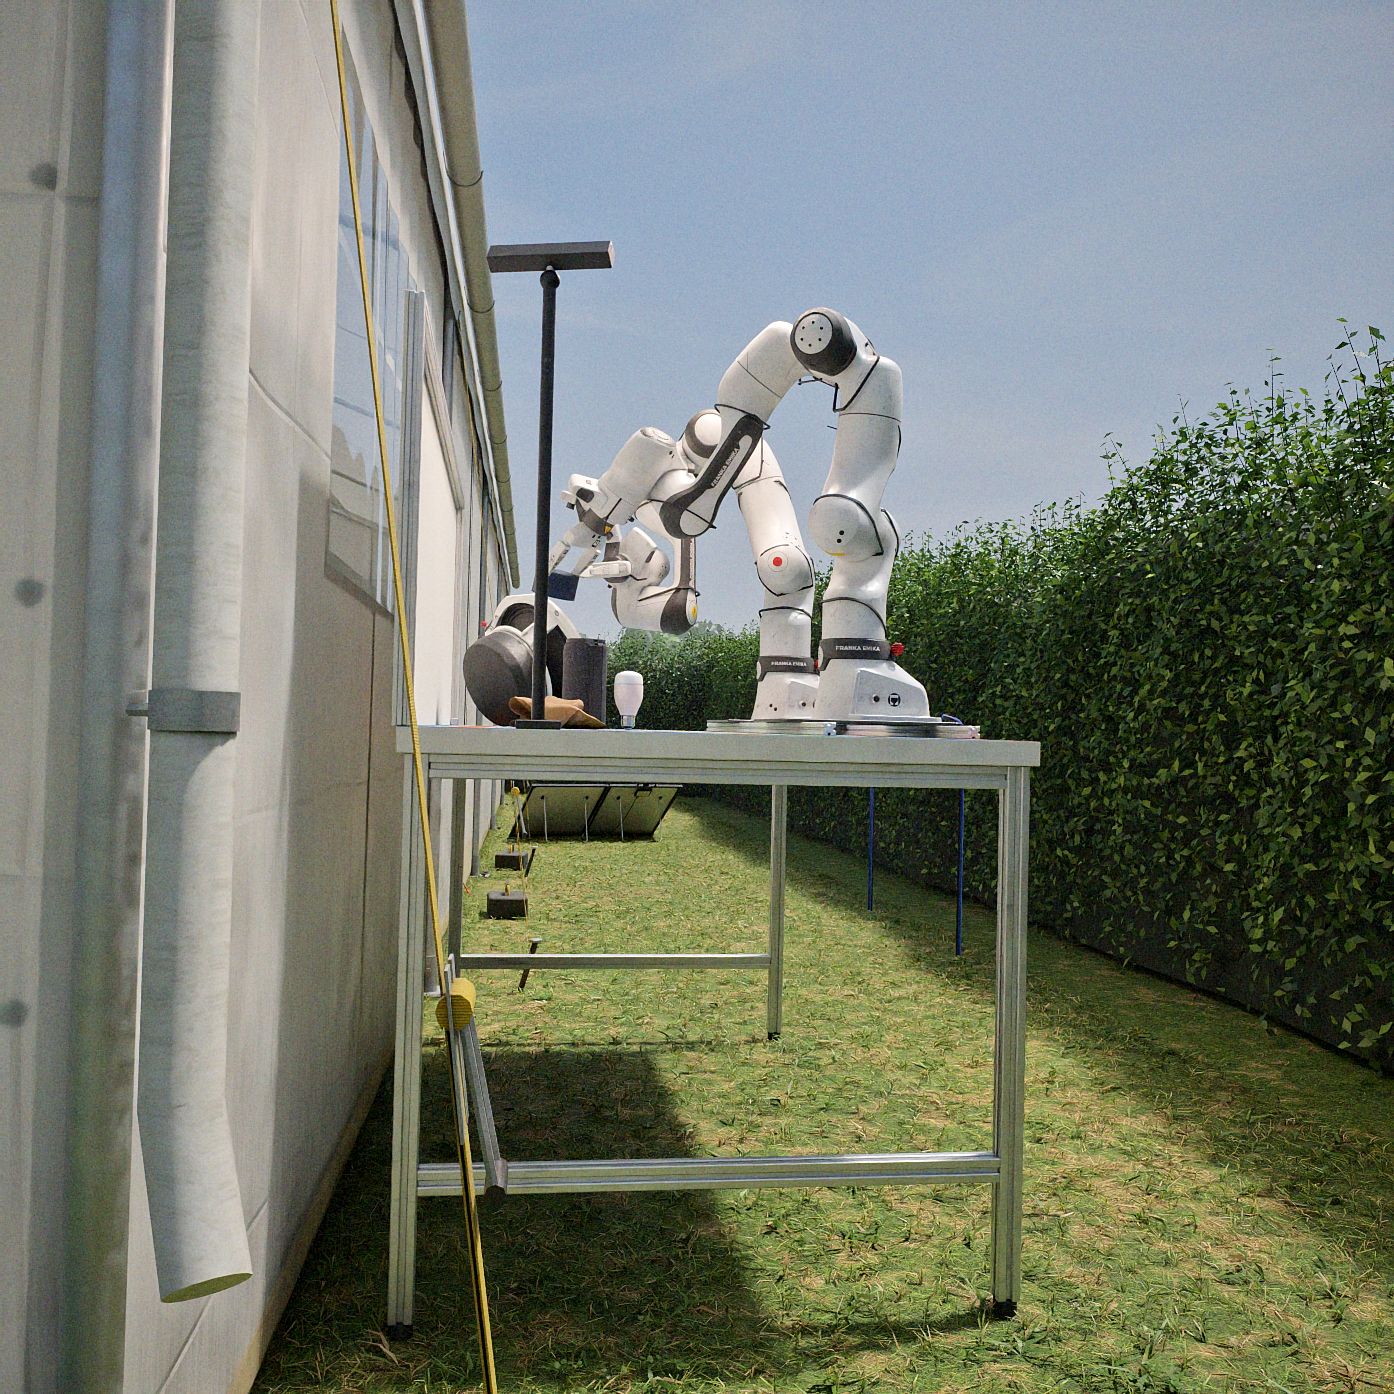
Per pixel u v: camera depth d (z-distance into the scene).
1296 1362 1.689
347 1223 2.077
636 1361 1.648
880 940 5.053
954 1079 3.038
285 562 1.559
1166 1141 2.572
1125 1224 2.149
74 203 0.916
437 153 3.084
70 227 0.915
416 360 1.708
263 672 1.453
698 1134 2.523
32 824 0.904
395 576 0.921
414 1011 1.697
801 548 2.786
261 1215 1.522
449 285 3.897
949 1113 2.764
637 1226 2.095
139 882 0.900
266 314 1.427
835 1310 1.808
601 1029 3.452
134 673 0.891
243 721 1.352
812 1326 1.758
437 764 1.714
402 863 1.698
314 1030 1.871
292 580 1.609
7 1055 0.899
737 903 6.029
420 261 3.143
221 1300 1.327
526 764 1.724
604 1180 1.734
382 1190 2.155
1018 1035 1.810
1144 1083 3.044
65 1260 0.876
